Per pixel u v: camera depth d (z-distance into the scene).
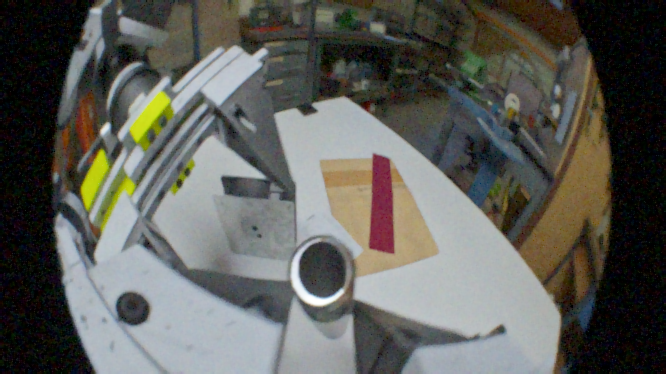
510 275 0.337
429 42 3.338
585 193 0.379
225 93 0.106
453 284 0.328
